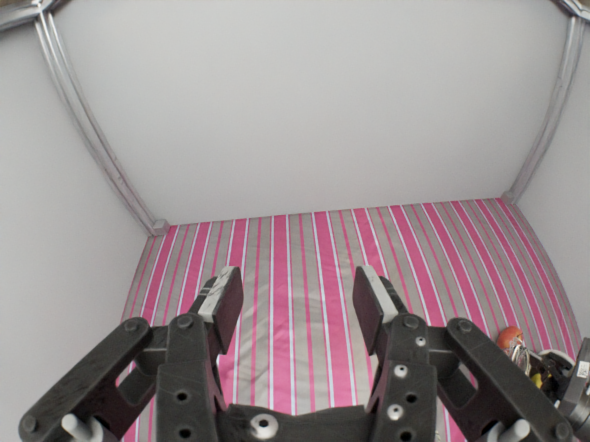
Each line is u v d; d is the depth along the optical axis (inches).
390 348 2.07
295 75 14.83
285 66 14.29
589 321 7.70
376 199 24.52
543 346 10.50
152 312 19.71
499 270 17.31
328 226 24.38
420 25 10.77
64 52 9.79
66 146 13.66
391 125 17.70
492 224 21.16
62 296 12.52
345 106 16.67
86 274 15.75
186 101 15.92
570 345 8.68
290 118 17.59
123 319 19.24
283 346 16.86
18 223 9.06
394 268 20.06
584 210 10.16
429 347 2.16
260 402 13.96
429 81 14.16
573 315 10.38
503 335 11.96
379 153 19.99
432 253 20.35
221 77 14.71
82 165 15.87
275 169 21.51
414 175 21.80
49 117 11.19
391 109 16.55
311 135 18.79
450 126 17.04
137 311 19.83
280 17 11.46
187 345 2.22
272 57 13.75
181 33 11.70
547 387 4.59
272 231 24.84
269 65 14.21
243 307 19.50
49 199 12.16
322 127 18.20
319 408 13.23
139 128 17.20
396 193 23.80
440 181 22.24
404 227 22.97
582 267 10.28
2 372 4.80
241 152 19.98
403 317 2.51
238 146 19.49
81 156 15.65
